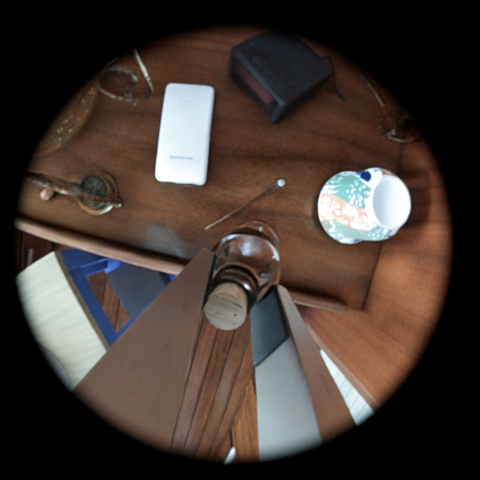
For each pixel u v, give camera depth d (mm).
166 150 254
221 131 273
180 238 283
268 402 60
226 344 1228
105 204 261
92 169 263
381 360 250
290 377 57
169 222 280
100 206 257
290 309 82
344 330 347
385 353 247
